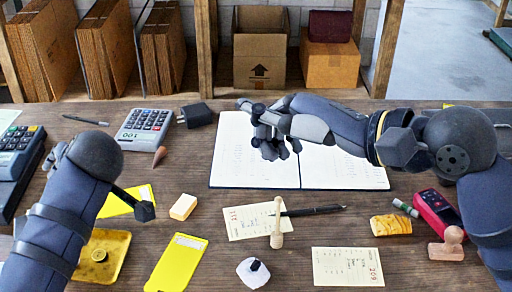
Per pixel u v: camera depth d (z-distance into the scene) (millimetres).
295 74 2696
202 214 765
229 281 657
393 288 652
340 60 2462
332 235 735
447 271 676
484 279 663
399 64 3218
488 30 3743
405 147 326
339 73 2516
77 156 486
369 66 3172
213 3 2722
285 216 764
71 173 470
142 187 811
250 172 836
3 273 406
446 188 832
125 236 705
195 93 2492
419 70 3157
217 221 753
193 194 803
